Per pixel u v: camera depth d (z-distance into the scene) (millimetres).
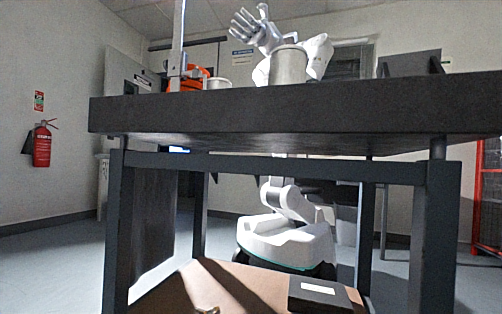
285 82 504
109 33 2588
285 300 732
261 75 1407
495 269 1680
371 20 2296
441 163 363
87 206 2444
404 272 1541
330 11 2408
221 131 454
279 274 908
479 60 2008
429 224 367
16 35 1792
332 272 1205
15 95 1806
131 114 531
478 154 1966
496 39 1973
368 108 368
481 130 320
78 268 1346
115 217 588
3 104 1740
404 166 384
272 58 529
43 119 2002
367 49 2290
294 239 1047
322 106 391
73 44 2213
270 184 1276
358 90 373
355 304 731
